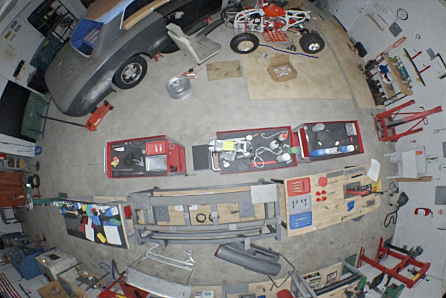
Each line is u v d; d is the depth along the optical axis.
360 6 1.849
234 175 2.363
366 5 1.648
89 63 1.532
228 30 2.842
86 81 1.568
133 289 1.836
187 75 2.565
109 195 2.349
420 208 1.372
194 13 2.106
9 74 1.258
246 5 2.946
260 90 2.567
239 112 2.517
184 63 2.710
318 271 1.842
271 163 1.553
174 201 1.548
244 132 1.610
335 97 2.526
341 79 2.593
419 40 0.858
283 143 1.581
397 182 2.200
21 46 1.294
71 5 2.358
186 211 1.549
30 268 0.916
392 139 2.195
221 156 1.565
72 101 1.564
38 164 2.466
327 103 2.515
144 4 2.444
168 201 1.599
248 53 2.647
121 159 1.599
